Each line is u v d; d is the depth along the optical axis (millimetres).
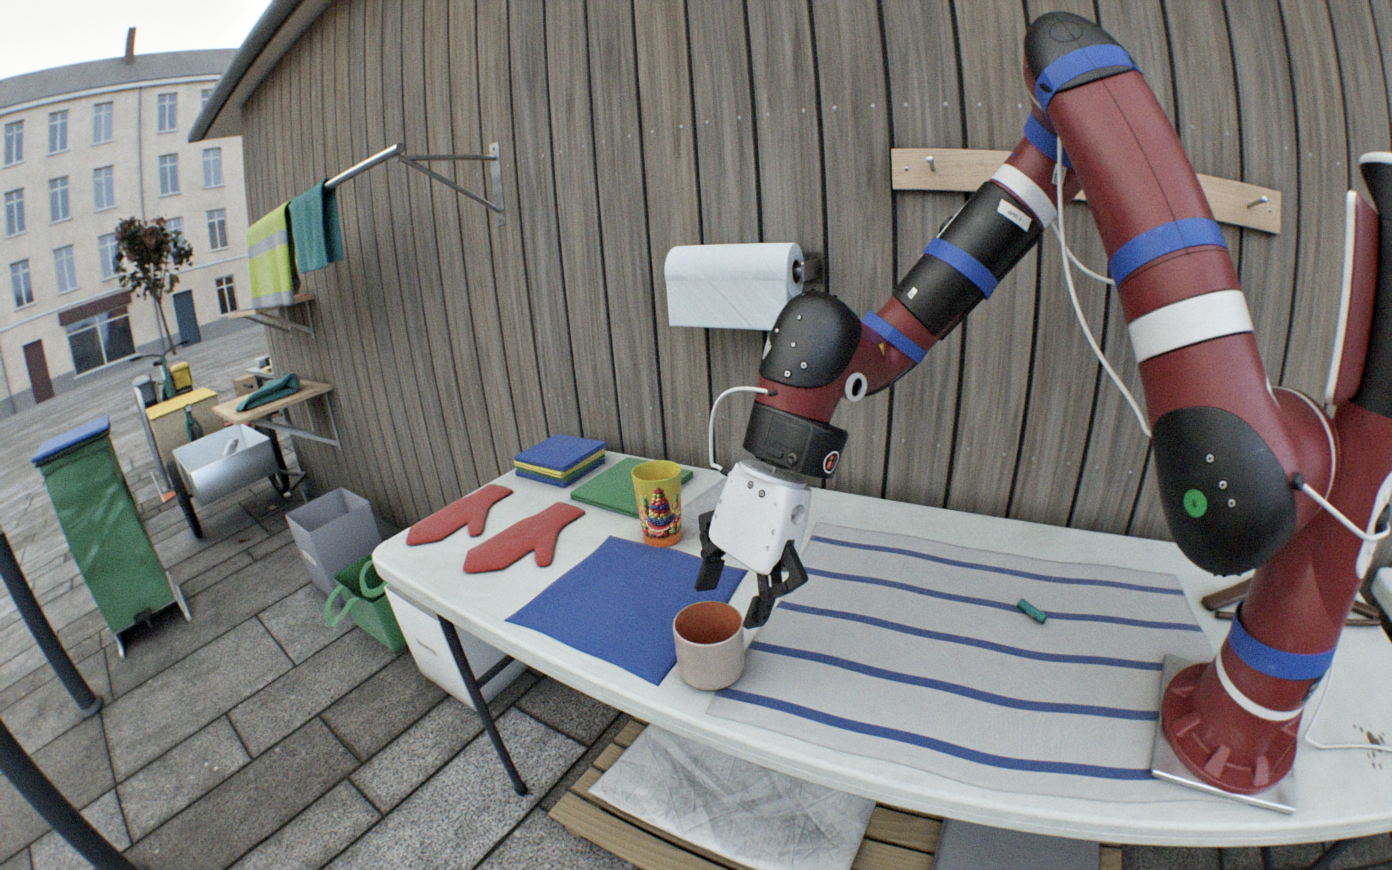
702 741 549
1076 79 301
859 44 737
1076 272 700
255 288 1570
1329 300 438
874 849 884
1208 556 261
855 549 832
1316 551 249
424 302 1534
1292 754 256
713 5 822
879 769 453
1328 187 379
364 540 1909
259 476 2393
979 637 606
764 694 571
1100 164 303
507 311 1356
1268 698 268
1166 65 487
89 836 459
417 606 1507
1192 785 305
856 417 989
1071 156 334
